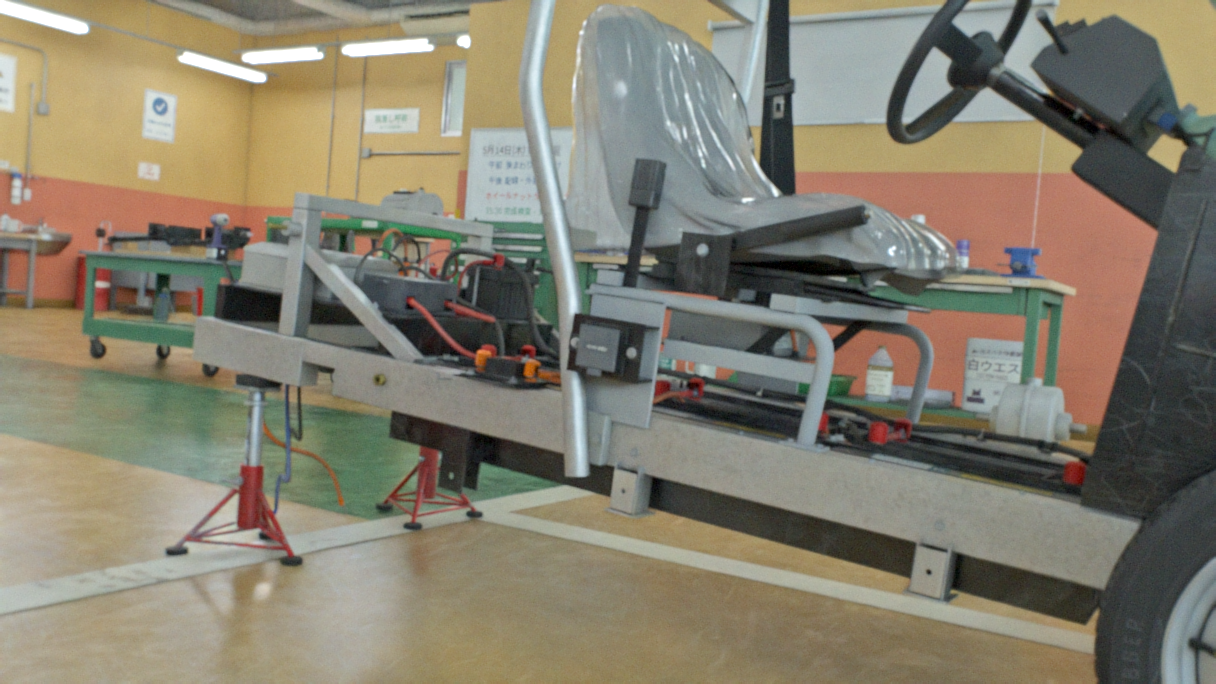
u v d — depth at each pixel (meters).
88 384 4.880
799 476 1.518
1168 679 1.121
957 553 1.449
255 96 14.628
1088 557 1.321
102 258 6.080
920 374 1.971
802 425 1.531
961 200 6.394
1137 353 1.327
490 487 3.086
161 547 2.134
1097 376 6.003
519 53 8.100
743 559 2.439
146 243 12.807
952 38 1.577
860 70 6.711
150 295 13.621
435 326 2.011
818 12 6.868
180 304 14.006
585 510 2.865
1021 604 1.406
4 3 10.862
